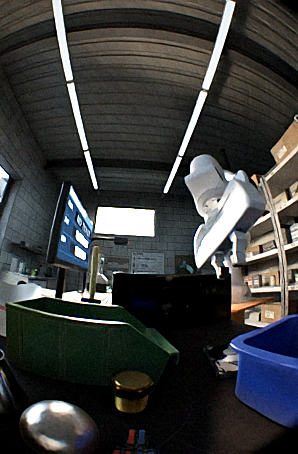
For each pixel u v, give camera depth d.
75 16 0.750
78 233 0.683
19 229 2.494
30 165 2.655
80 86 1.745
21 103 1.855
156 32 0.890
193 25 0.813
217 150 2.738
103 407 0.068
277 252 1.007
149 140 2.770
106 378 0.102
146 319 0.302
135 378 0.085
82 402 0.070
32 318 0.117
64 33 0.777
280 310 0.866
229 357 0.129
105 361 0.110
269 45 0.638
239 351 0.072
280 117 1.598
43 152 3.030
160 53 1.275
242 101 1.652
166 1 0.572
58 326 0.118
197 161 0.363
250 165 2.919
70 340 0.115
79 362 0.107
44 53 1.152
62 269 0.639
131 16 0.806
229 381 0.085
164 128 2.453
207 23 0.740
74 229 0.626
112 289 0.324
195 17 0.700
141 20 0.854
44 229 3.480
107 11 0.739
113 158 3.260
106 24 0.913
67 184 0.539
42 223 3.374
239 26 0.605
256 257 1.273
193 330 0.286
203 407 0.059
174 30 0.941
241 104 1.706
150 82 1.699
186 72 1.480
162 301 0.322
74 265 0.637
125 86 1.774
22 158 2.361
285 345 0.079
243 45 0.835
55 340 0.112
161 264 3.745
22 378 0.078
